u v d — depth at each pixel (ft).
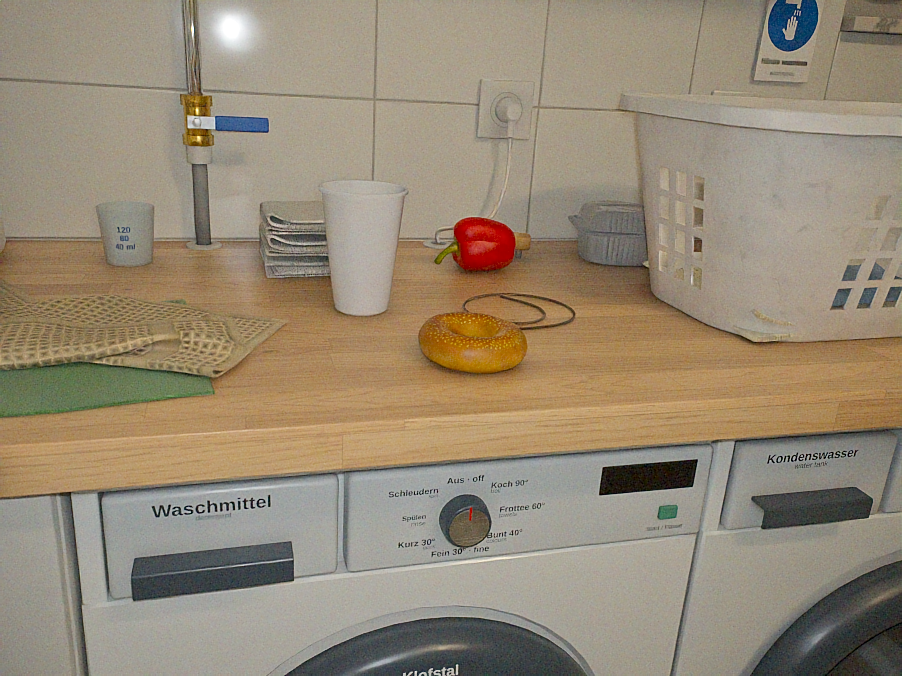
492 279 3.377
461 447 2.101
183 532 2.203
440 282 3.283
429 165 3.889
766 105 3.494
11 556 2.014
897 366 2.635
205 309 2.729
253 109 3.588
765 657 2.993
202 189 3.511
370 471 2.318
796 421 2.380
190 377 2.177
